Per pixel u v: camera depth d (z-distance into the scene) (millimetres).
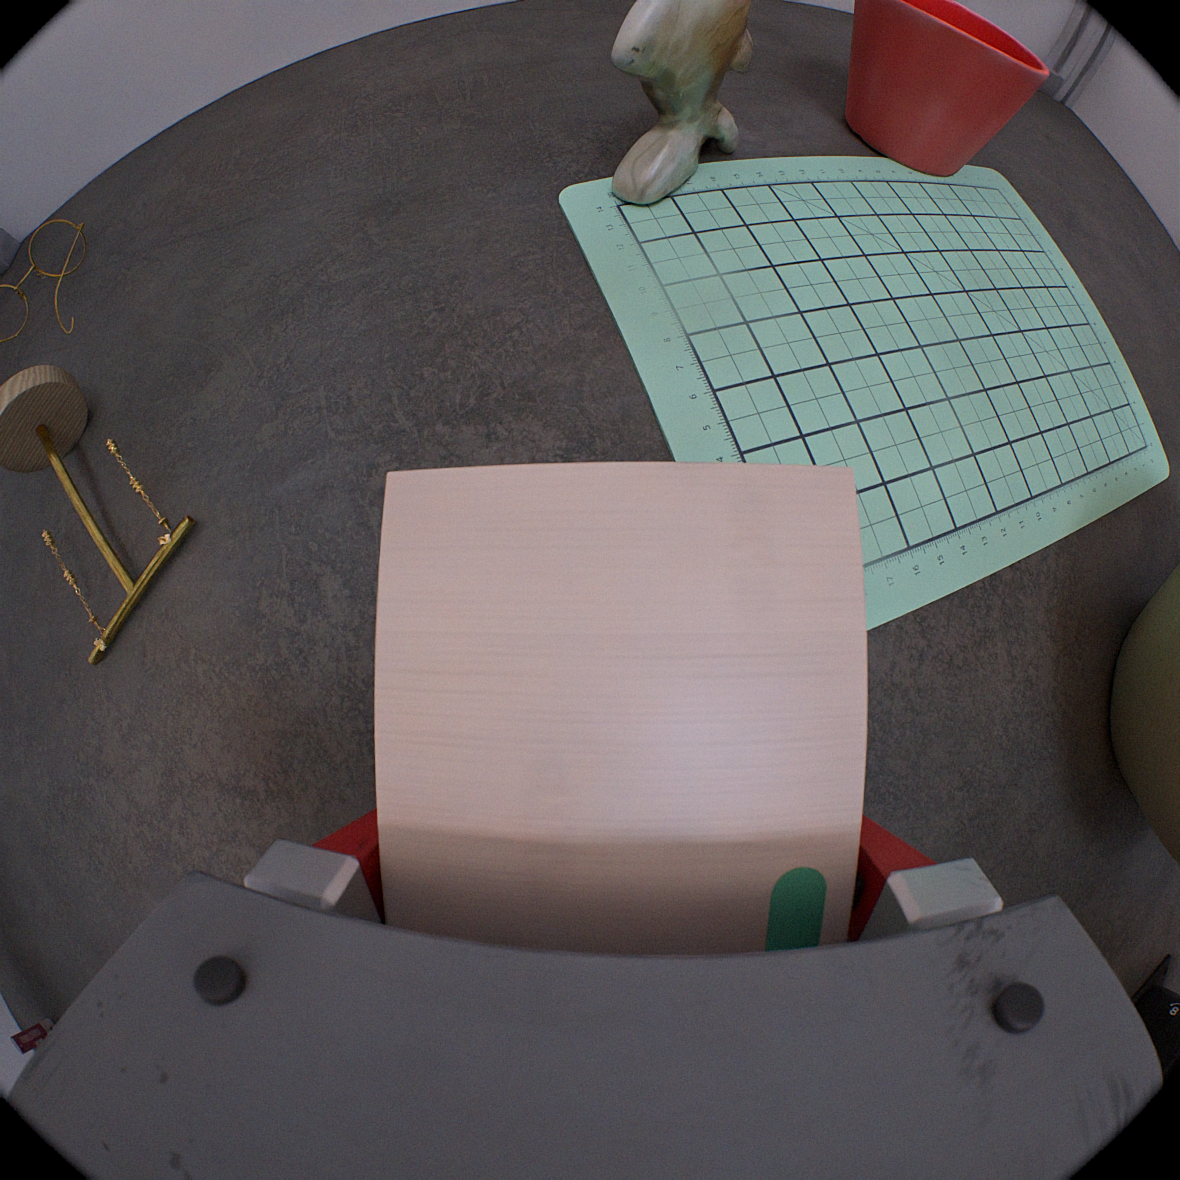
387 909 71
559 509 77
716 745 71
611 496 77
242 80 216
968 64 101
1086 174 192
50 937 144
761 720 70
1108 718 145
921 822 145
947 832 144
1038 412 161
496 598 76
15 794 156
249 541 168
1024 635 152
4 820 154
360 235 186
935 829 145
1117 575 153
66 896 148
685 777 70
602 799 71
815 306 169
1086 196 187
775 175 180
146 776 157
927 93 130
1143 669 116
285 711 159
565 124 192
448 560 78
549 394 170
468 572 77
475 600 76
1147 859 131
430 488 80
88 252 204
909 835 145
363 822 81
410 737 74
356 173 193
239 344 181
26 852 152
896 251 173
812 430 162
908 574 154
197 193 201
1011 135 195
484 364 173
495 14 218
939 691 152
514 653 75
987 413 162
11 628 169
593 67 201
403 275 181
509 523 78
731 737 70
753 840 68
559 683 74
